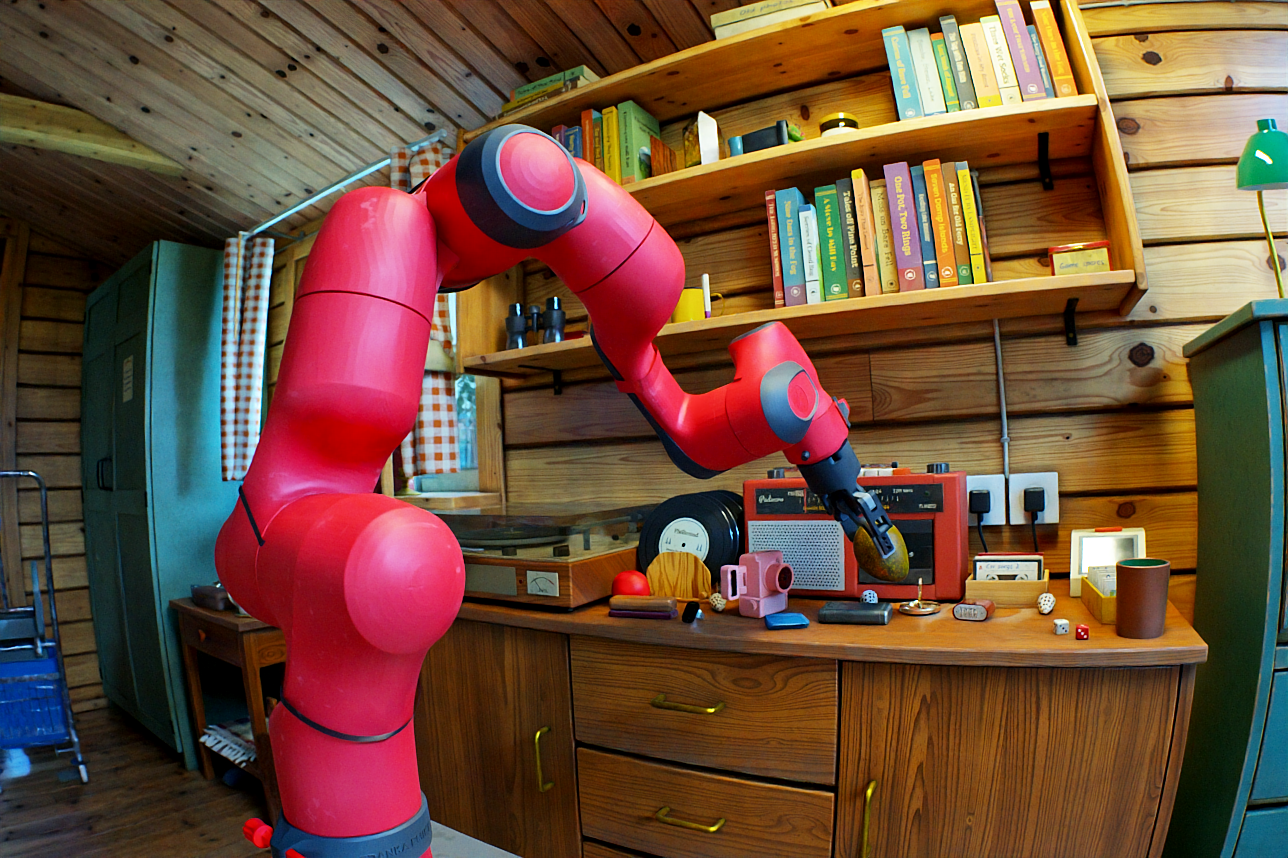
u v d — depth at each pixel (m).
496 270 0.580
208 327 2.050
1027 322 1.049
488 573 1.126
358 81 1.472
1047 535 1.032
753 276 1.321
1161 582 0.622
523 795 1.076
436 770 1.190
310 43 1.341
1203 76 0.830
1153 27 0.872
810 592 1.057
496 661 1.102
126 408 1.982
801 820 0.821
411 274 0.489
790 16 1.078
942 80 0.972
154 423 1.879
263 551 0.430
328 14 1.253
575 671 1.016
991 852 0.684
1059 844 0.639
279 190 1.945
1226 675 0.667
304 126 1.640
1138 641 0.625
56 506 2.226
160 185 1.904
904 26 1.017
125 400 1.988
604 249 0.622
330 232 0.478
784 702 0.840
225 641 1.638
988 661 0.696
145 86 1.436
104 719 2.164
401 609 0.386
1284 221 0.776
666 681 0.933
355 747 0.424
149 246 1.891
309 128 1.648
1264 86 0.761
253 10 1.222
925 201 0.997
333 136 1.684
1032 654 0.669
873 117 1.181
